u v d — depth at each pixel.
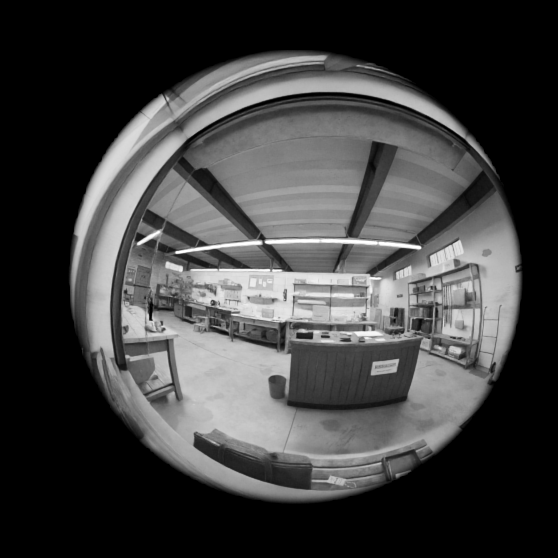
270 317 3.488
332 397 1.076
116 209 0.165
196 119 0.266
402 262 4.157
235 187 1.701
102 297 0.142
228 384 1.356
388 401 0.902
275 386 1.265
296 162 1.295
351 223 2.529
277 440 0.584
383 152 0.727
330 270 6.713
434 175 0.827
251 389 1.368
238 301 4.168
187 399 0.772
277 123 0.430
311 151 1.117
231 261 5.498
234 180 1.552
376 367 1.065
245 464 0.130
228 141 0.508
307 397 1.125
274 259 4.441
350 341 1.230
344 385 1.089
